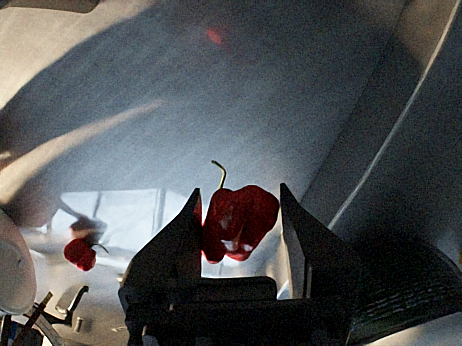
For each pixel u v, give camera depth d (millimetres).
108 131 340
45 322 497
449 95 319
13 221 431
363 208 430
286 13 268
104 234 448
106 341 724
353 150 319
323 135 353
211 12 267
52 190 392
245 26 276
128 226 437
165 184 391
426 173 394
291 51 292
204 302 125
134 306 131
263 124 342
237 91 317
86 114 325
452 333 320
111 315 618
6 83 291
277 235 457
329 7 264
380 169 387
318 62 299
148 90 313
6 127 326
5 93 298
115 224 434
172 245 155
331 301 125
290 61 298
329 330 122
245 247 198
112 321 638
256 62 299
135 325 124
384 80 283
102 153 358
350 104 329
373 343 331
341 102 327
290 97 323
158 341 121
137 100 319
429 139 359
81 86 304
